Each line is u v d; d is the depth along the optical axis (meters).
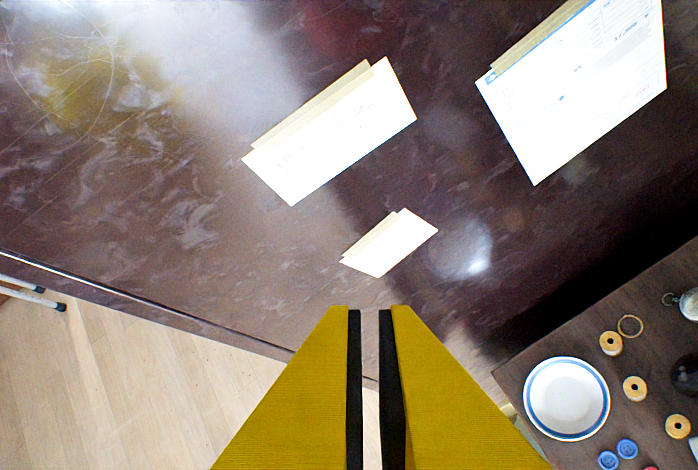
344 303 0.654
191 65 0.342
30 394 2.399
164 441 2.099
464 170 0.560
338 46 0.380
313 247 0.542
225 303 0.546
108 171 0.372
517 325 1.003
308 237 0.526
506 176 0.604
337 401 0.075
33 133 0.329
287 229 0.503
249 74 0.365
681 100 0.653
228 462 0.064
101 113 0.339
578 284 0.985
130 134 0.359
